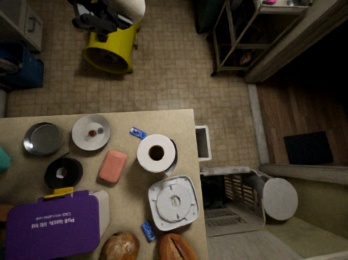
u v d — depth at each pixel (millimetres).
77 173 498
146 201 534
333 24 979
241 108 1644
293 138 1638
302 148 1633
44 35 1543
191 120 602
